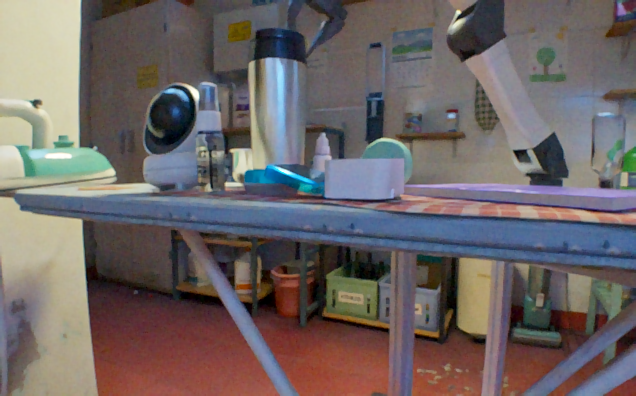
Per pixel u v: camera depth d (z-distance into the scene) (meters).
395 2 2.449
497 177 2.280
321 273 2.299
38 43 0.765
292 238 0.320
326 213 0.299
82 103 2.957
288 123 0.517
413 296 0.861
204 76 2.887
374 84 2.547
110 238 2.951
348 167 0.340
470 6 0.709
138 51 2.668
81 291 0.890
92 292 2.794
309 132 2.714
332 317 2.295
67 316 0.857
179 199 0.370
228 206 0.339
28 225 0.772
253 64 0.517
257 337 0.566
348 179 0.342
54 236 0.826
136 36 2.667
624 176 1.631
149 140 0.468
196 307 2.541
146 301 2.641
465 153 2.344
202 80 2.870
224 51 2.743
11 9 0.723
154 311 2.459
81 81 2.932
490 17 0.651
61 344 0.843
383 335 2.135
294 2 0.610
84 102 2.972
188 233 0.601
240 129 2.642
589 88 2.031
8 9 0.720
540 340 1.970
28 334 0.775
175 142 0.445
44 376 0.807
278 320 2.331
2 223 0.725
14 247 0.747
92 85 2.912
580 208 0.298
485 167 2.303
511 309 2.305
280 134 0.515
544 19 2.098
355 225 0.288
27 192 0.484
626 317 0.395
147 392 1.549
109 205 0.404
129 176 2.801
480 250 0.256
